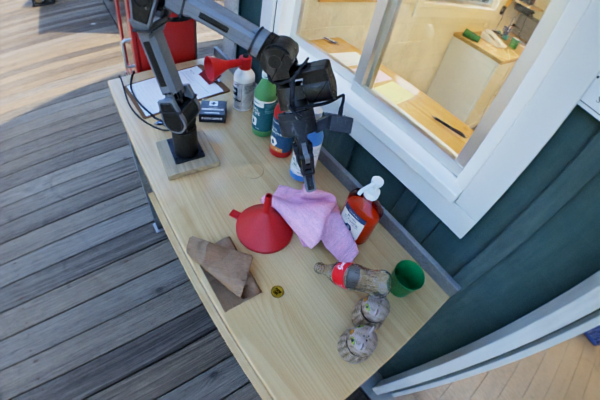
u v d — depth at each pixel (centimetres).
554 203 48.9
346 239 67.3
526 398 127.7
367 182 94.0
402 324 59.0
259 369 49.3
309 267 64.7
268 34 51.6
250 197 74.6
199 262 59.2
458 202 66.0
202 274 59.4
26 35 297.0
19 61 256.0
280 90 57.7
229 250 61.6
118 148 198.7
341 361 52.5
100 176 180.2
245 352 51.0
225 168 79.5
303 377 49.6
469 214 64.6
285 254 65.9
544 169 50.3
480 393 129.1
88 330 121.7
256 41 51.1
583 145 42.9
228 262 59.4
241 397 116.8
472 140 61.5
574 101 39.7
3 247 133.9
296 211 65.7
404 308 61.5
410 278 64.8
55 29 313.3
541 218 52.0
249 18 112.5
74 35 305.8
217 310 55.5
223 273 57.9
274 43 51.3
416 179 73.9
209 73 84.3
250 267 62.4
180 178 74.6
